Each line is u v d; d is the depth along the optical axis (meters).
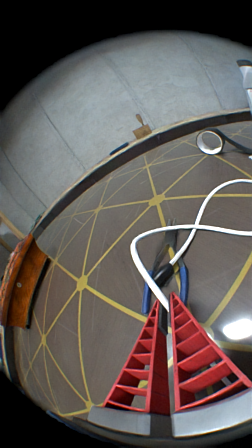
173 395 0.068
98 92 0.464
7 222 0.479
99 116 0.629
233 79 0.437
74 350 0.128
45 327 0.177
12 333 0.347
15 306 0.172
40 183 0.831
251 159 0.222
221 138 0.238
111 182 0.463
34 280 0.259
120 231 0.241
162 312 0.079
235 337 0.088
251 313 0.095
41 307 0.223
